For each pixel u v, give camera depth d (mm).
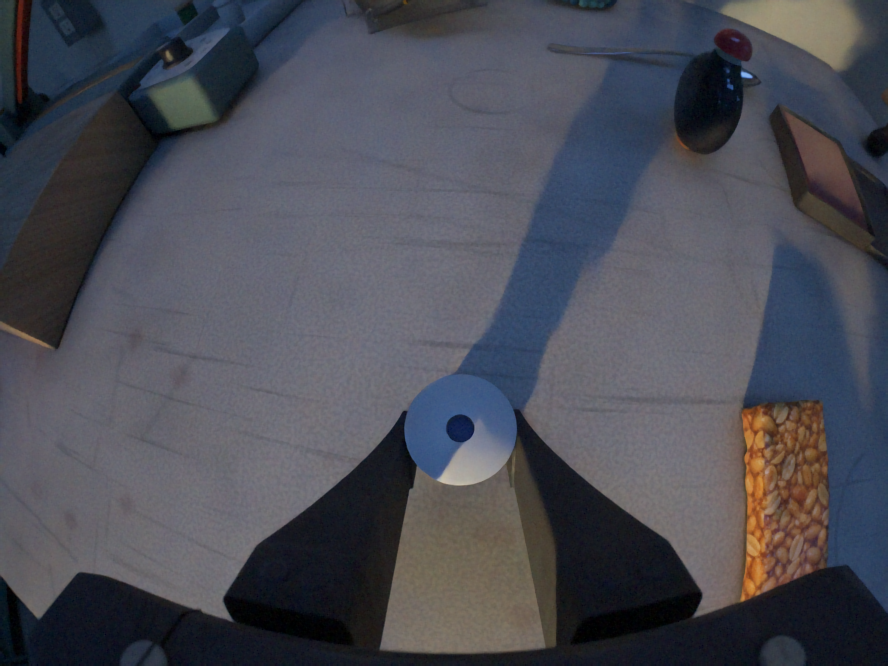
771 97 210
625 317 142
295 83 222
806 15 227
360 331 146
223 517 119
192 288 160
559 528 54
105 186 174
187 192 187
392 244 161
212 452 129
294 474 126
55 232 141
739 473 115
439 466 85
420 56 223
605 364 136
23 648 558
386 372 139
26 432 132
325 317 149
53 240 141
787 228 157
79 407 138
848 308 136
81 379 144
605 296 146
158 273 165
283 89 220
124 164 186
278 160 189
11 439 130
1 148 304
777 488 98
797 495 95
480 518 118
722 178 171
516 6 259
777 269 147
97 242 177
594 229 159
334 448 129
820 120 203
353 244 162
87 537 112
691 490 115
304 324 148
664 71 214
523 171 174
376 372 139
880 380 119
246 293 156
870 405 115
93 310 161
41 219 129
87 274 172
